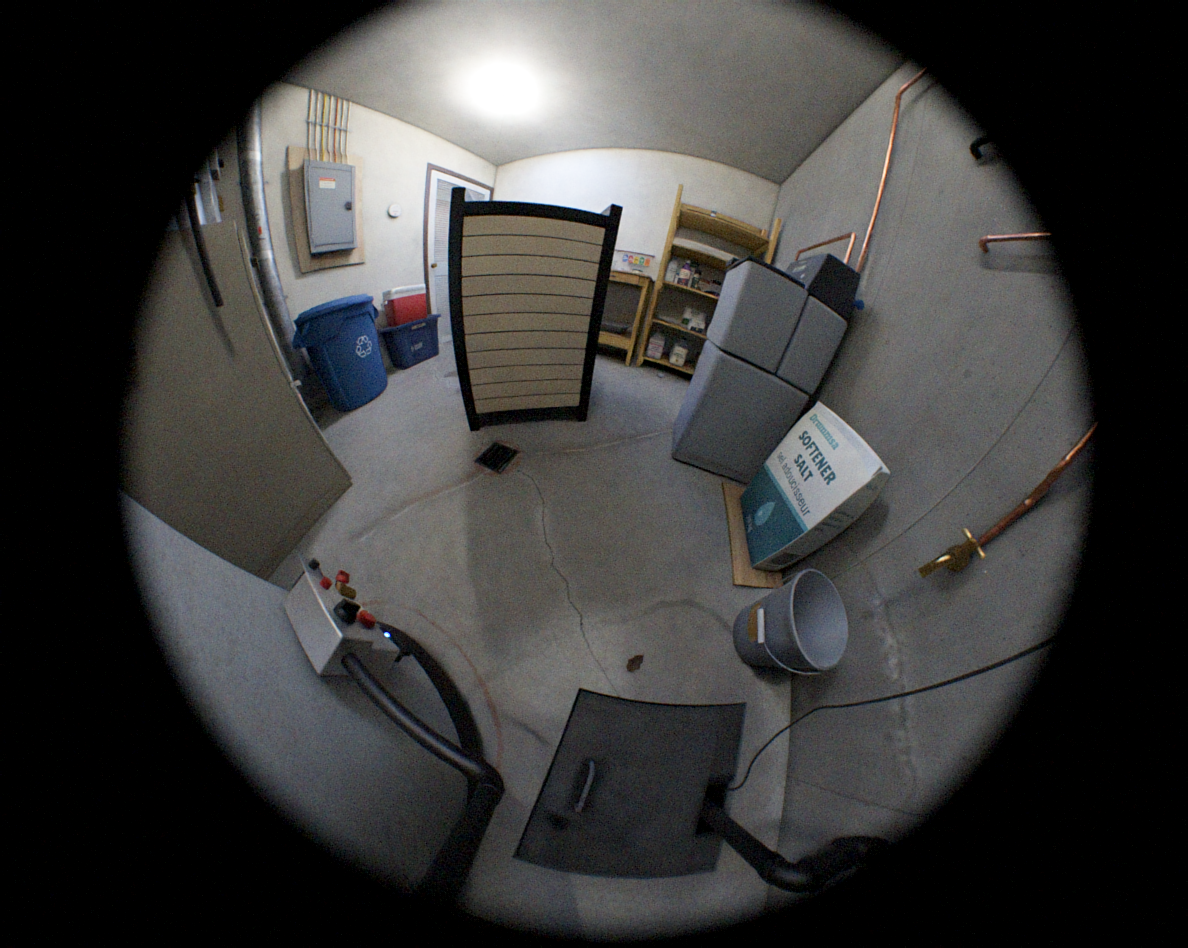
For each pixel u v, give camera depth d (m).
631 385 1.601
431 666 0.208
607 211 0.490
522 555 0.548
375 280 0.815
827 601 0.300
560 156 0.943
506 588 0.462
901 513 0.198
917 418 0.183
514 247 0.482
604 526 0.679
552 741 0.183
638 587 0.534
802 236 0.608
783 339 0.527
